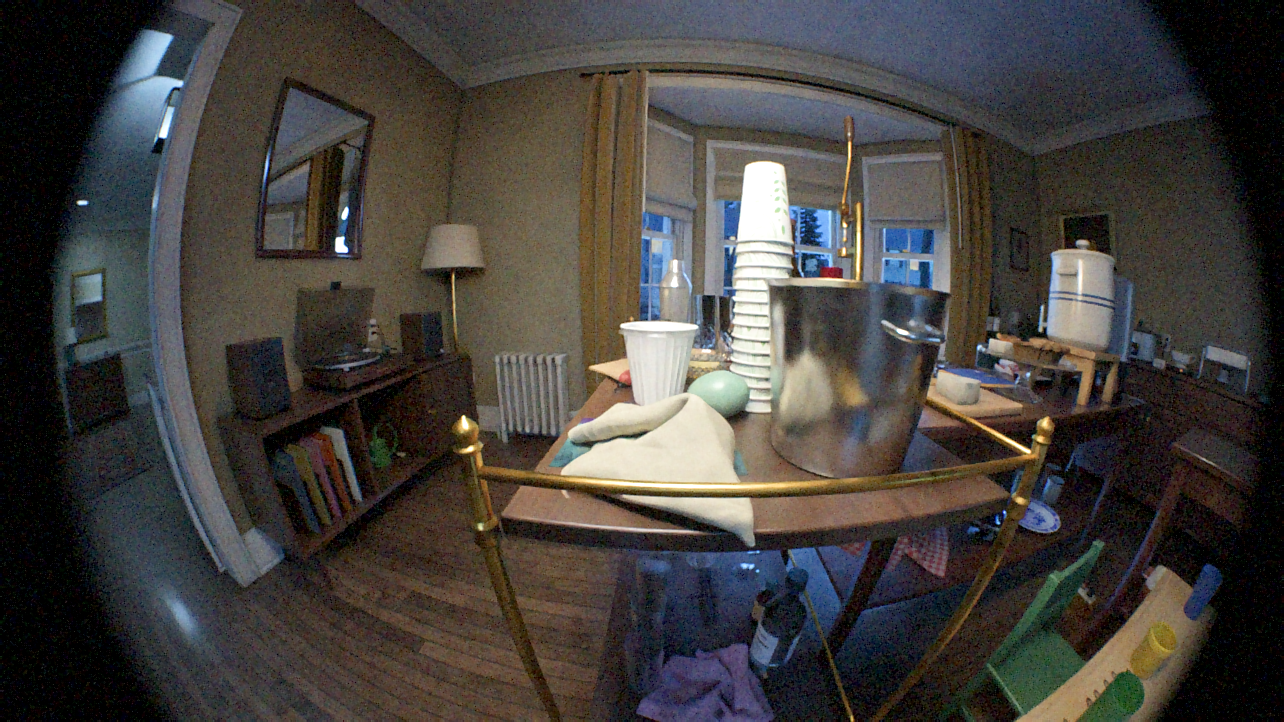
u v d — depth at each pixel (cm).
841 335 24.3
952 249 174.2
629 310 187.1
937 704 44.4
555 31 151.5
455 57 154.6
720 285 270.1
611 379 61.1
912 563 72.1
